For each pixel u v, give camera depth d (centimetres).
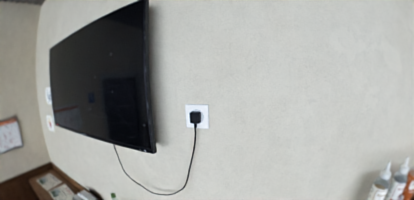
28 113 110.6
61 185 104.1
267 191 52.8
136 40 52.2
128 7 51.9
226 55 51.8
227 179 57.6
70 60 69.7
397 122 31.0
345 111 40.3
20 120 100.3
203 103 56.7
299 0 40.7
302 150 47.0
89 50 62.3
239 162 55.1
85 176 98.1
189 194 64.7
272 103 48.9
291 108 46.9
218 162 57.9
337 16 36.9
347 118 40.2
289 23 43.4
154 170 69.3
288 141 48.4
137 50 52.5
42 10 106.4
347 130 40.5
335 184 43.1
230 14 49.2
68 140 99.3
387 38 29.6
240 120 53.1
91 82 63.9
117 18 54.3
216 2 50.1
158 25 58.6
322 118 43.6
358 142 39.0
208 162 59.3
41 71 110.1
